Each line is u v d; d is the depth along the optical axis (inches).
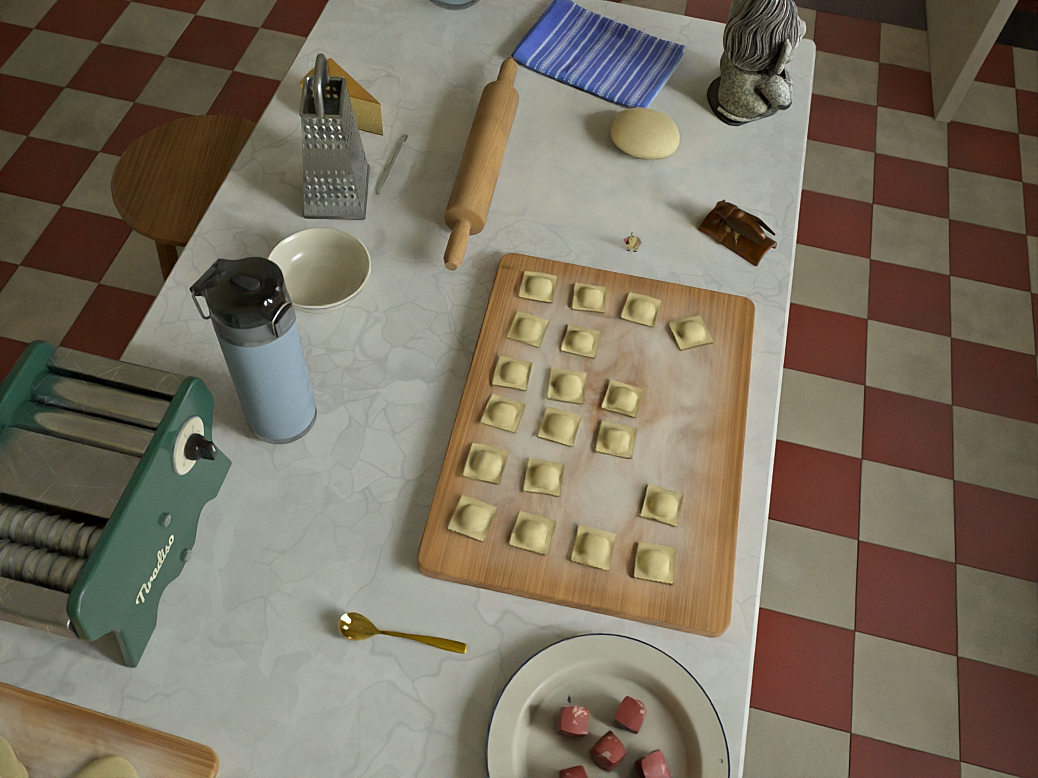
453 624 39.23
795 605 74.60
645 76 58.24
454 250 48.25
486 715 37.31
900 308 91.74
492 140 52.07
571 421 43.67
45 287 87.58
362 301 48.15
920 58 112.96
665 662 38.05
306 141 47.11
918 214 98.81
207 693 37.20
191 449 36.81
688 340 46.65
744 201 53.48
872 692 71.18
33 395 37.26
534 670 37.61
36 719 35.75
